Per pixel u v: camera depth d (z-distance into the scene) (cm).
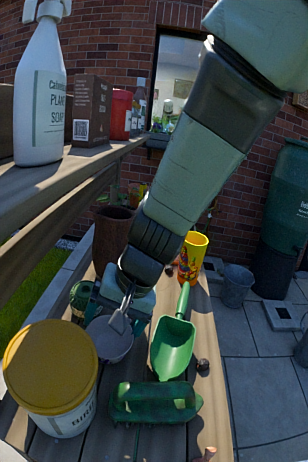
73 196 58.6
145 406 28.9
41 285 181.5
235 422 93.7
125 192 225.3
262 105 11.8
